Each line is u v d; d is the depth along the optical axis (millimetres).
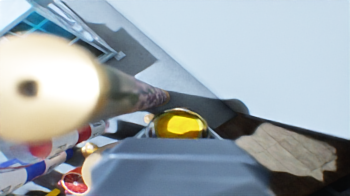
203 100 245
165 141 80
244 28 65
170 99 251
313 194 1025
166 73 252
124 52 261
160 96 149
